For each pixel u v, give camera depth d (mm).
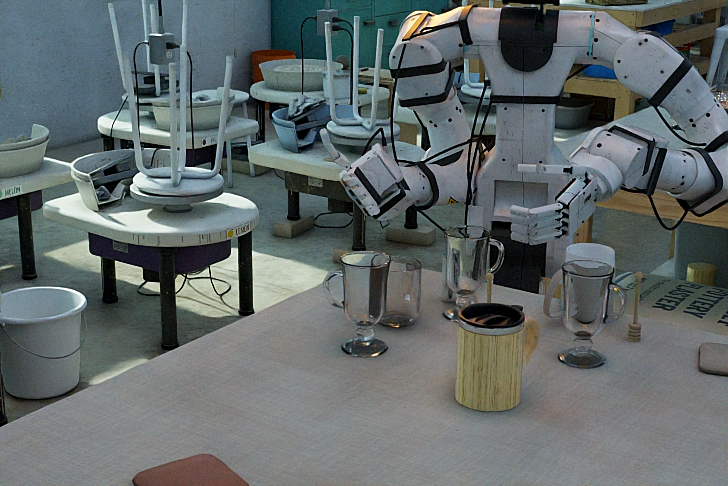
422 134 5968
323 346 1789
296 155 4915
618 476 1413
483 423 1545
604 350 1786
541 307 1960
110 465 1426
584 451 1473
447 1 9194
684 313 3380
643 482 1400
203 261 4049
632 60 2237
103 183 4143
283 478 1399
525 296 2011
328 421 1545
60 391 3622
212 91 6146
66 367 3613
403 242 5178
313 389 1640
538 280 2464
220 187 4053
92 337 4093
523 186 2434
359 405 1593
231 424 1534
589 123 7702
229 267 4830
